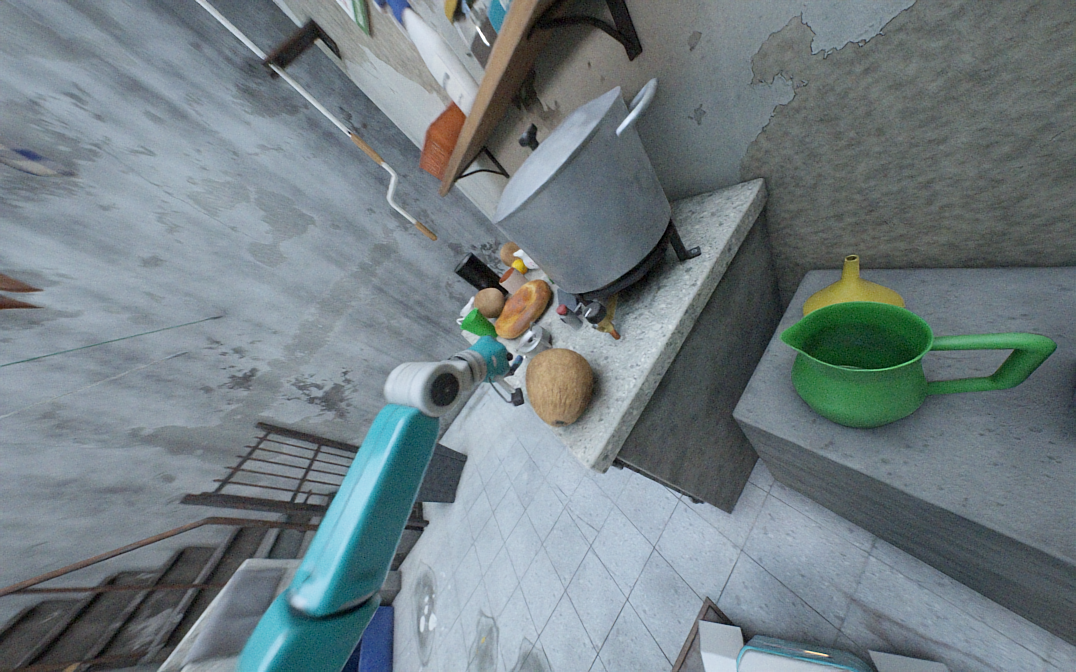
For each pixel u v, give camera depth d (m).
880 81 0.272
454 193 2.023
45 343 1.219
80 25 1.100
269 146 1.459
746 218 0.402
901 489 0.294
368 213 1.763
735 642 0.592
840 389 0.281
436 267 2.070
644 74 0.388
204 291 1.447
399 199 1.839
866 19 0.247
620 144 0.270
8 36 1.029
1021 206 0.288
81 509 1.383
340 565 0.197
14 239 1.125
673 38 0.336
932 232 0.350
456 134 0.606
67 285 1.217
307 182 1.572
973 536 0.286
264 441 1.731
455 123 0.599
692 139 0.426
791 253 0.495
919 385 0.259
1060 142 0.243
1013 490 0.250
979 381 0.254
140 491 1.482
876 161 0.324
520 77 0.453
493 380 0.406
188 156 1.320
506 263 1.002
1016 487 0.250
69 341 1.252
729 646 0.591
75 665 1.023
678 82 0.372
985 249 0.334
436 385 0.274
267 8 1.351
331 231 1.680
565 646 0.885
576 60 0.426
